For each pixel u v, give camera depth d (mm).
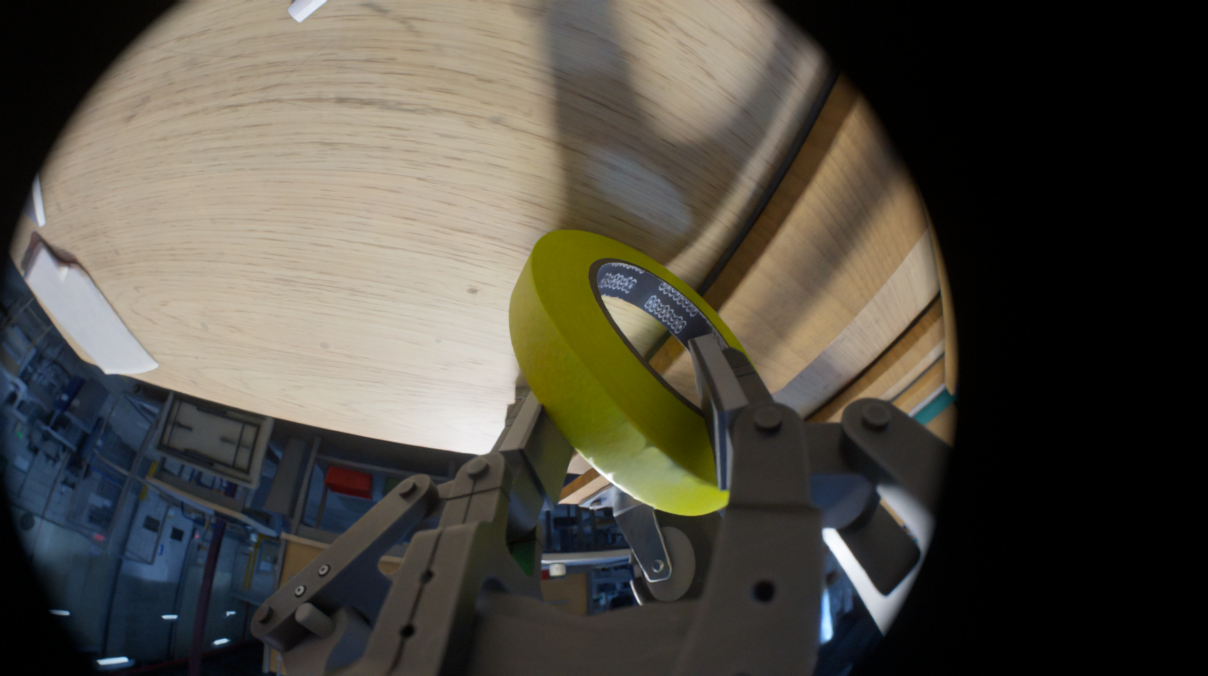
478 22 62
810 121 53
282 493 2136
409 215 132
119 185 85
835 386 207
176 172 93
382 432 302
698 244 128
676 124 83
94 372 1910
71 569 1856
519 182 117
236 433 2018
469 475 65
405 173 115
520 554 63
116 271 133
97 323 170
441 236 141
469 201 126
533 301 81
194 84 60
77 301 143
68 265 109
